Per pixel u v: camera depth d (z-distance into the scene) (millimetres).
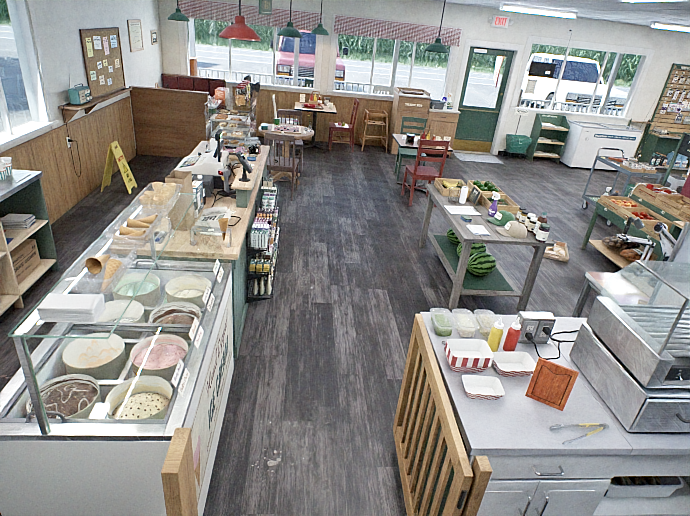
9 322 3406
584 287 3543
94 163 5836
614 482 2128
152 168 6819
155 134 7232
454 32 8529
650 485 2059
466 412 1824
